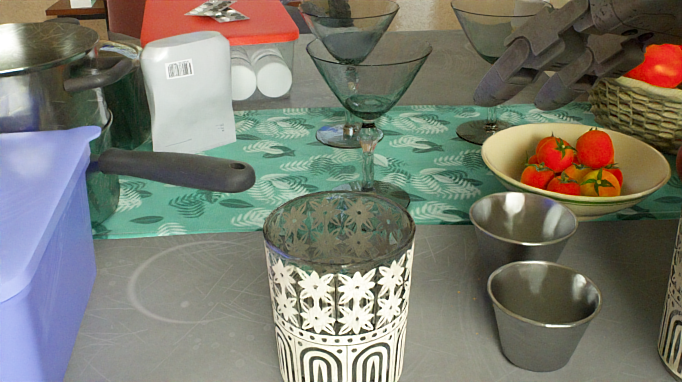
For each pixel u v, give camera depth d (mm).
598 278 534
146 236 598
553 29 381
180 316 498
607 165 623
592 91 791
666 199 647
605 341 467
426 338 473
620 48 410
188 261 563
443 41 1155
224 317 497
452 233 598
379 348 390
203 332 482
